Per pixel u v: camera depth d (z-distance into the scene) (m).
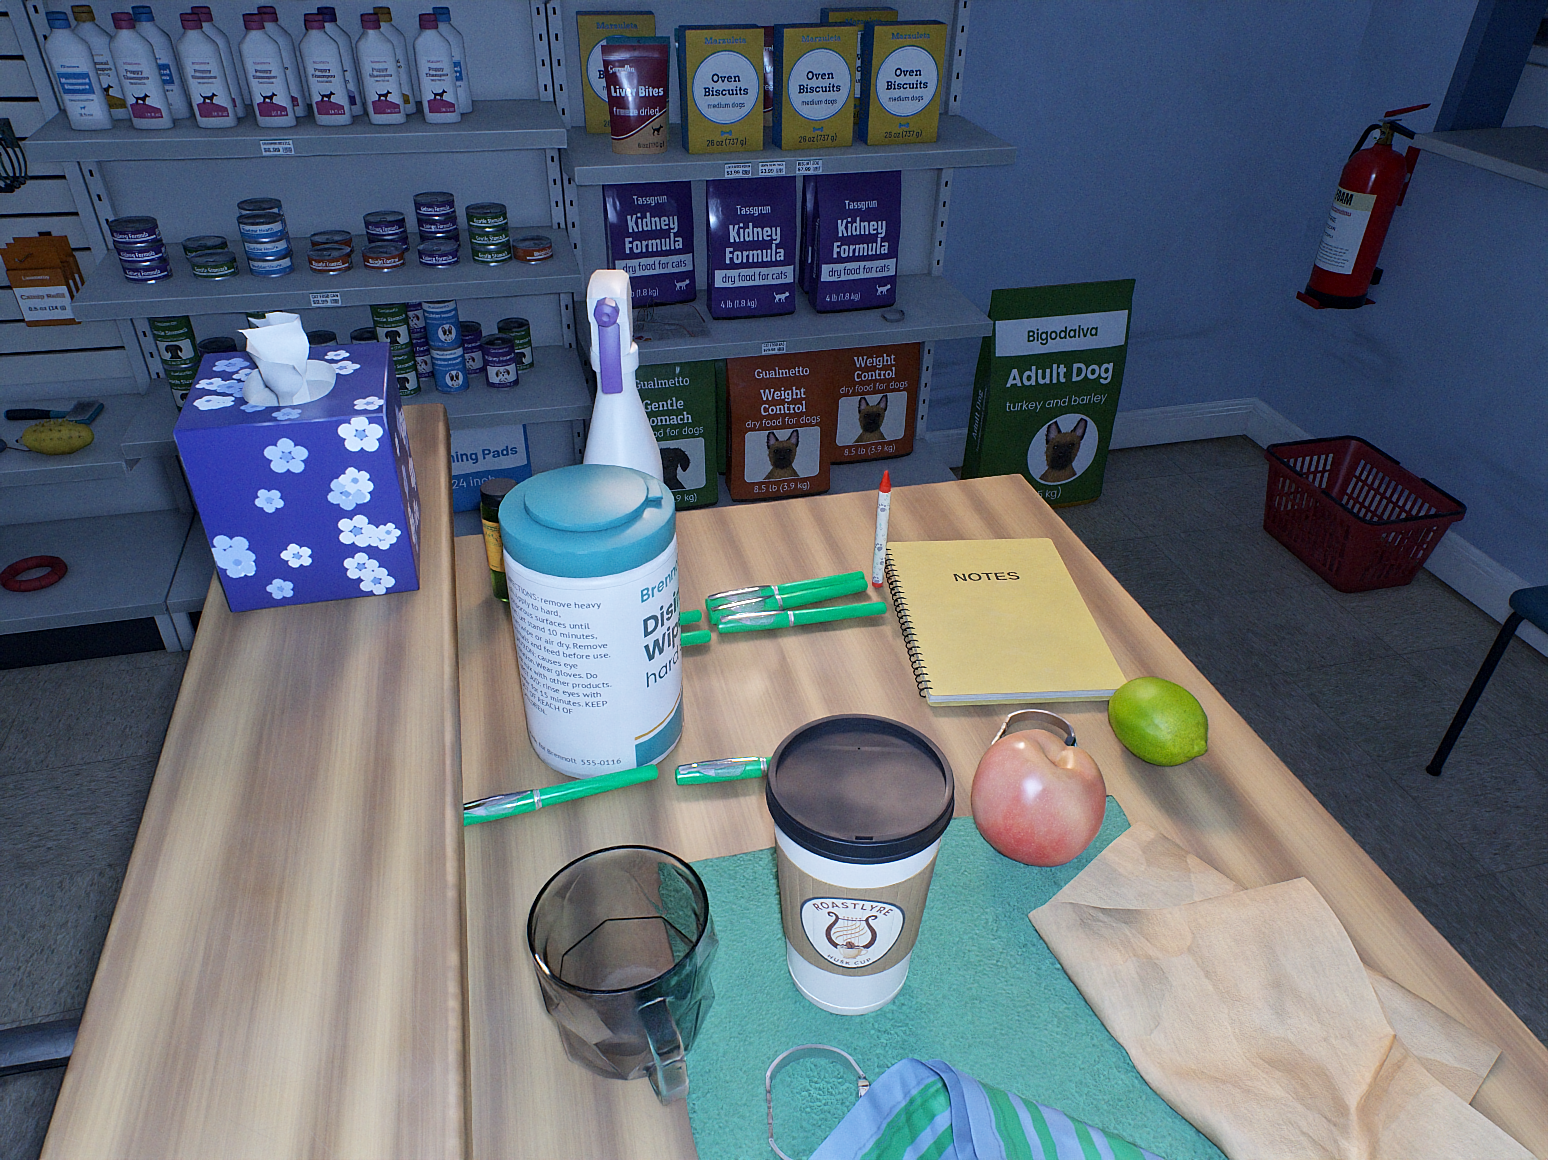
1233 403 3.540
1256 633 2.720
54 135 2.123
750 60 2.320
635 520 0.669
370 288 2.300
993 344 2.890
